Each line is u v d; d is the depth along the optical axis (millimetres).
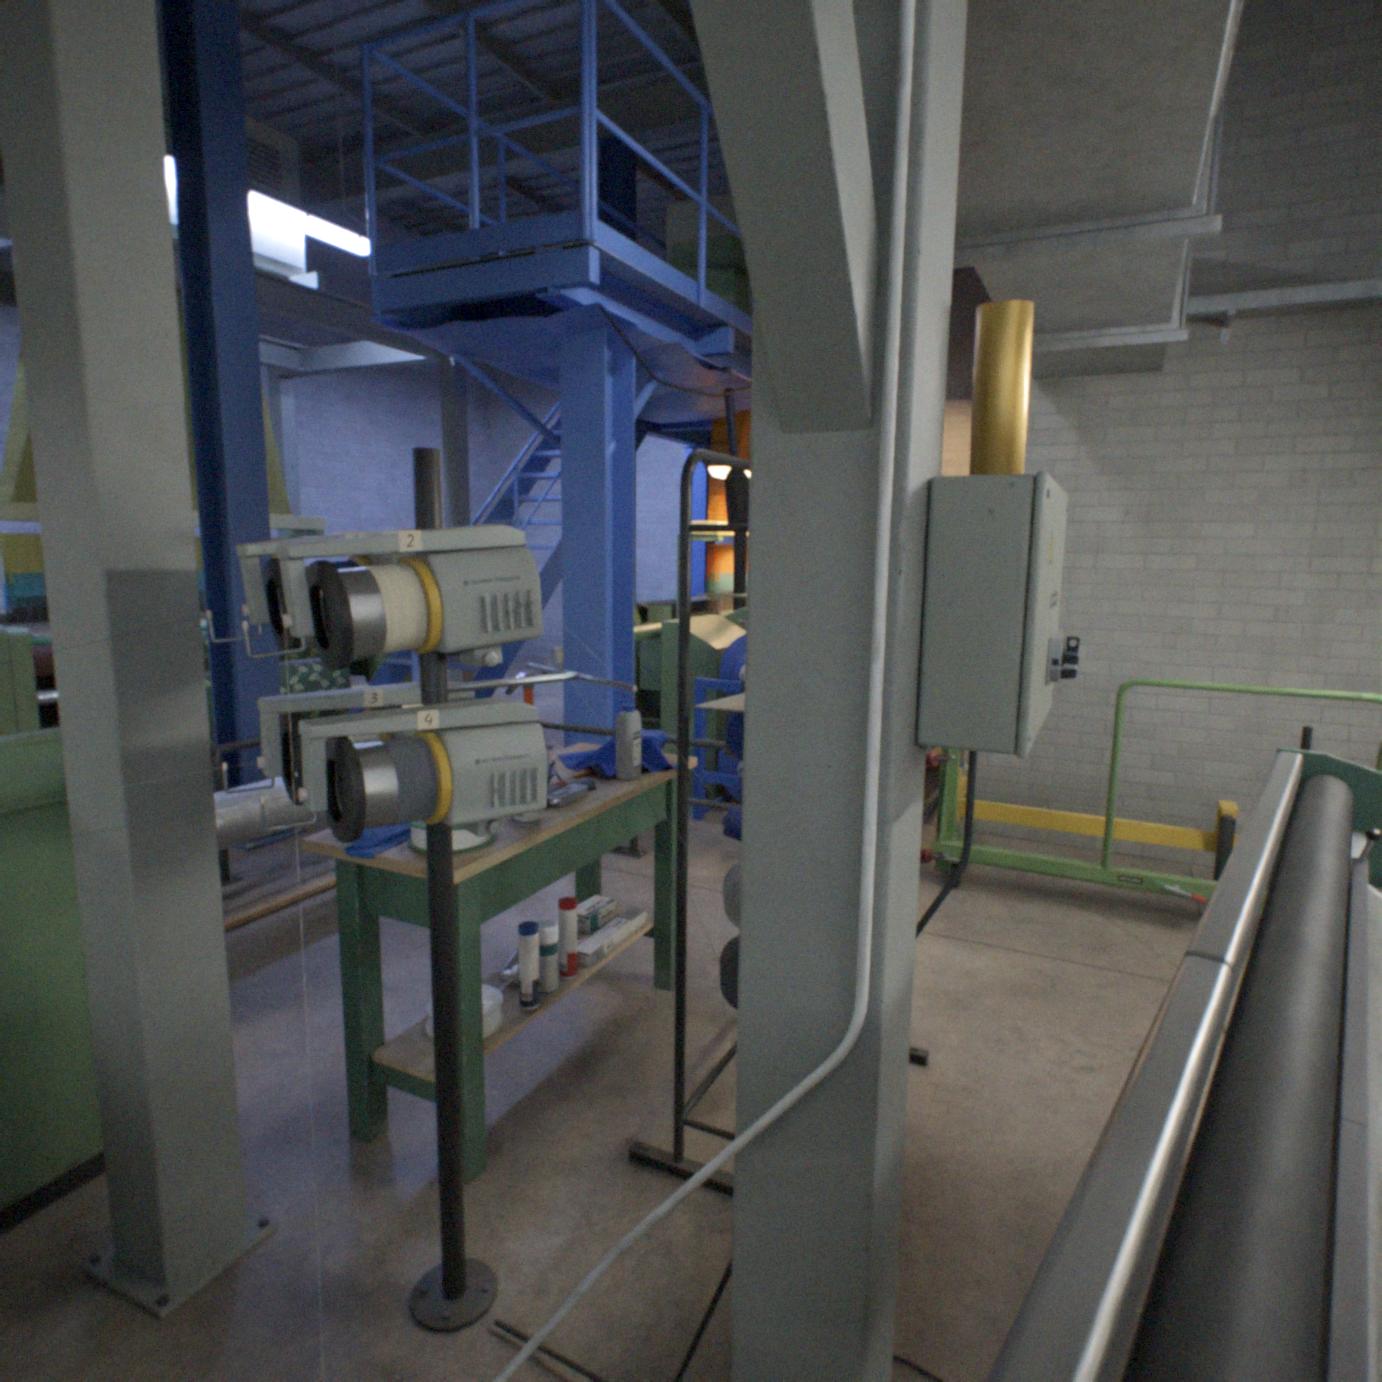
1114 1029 2766
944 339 998
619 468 4493
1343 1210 769
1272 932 1130
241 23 6087
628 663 4626
